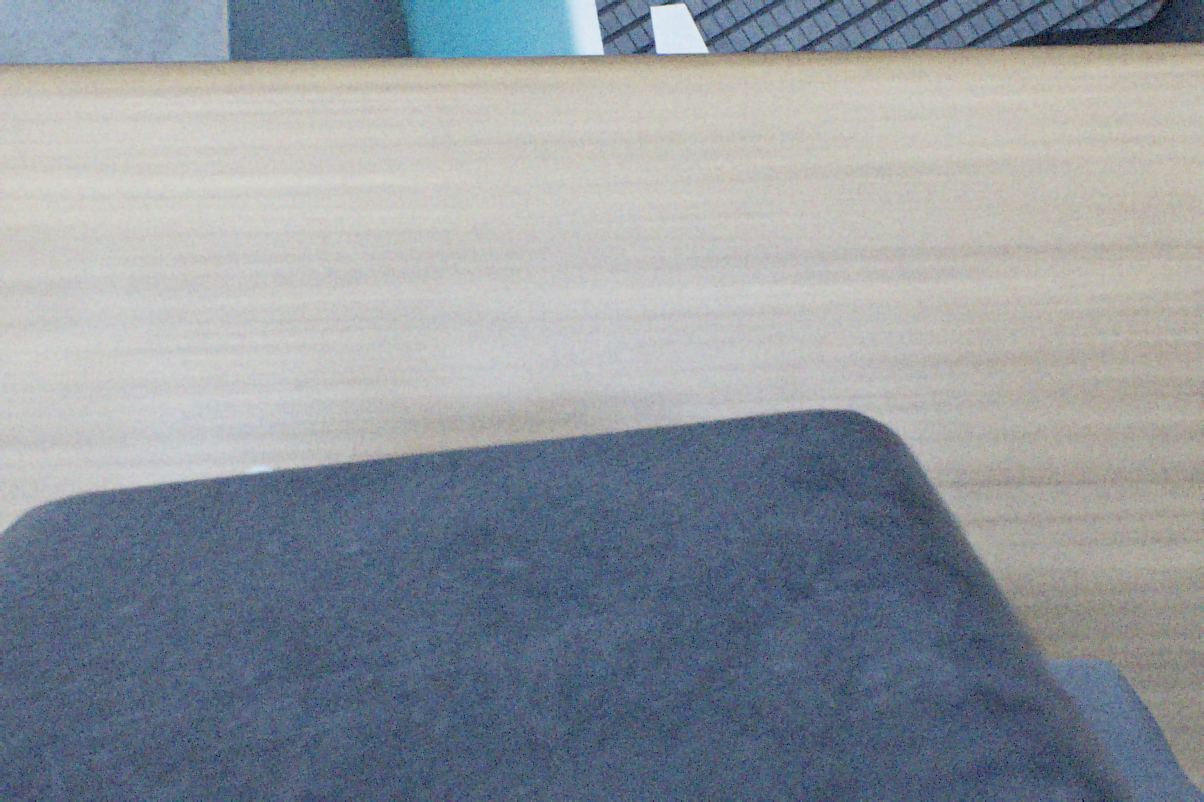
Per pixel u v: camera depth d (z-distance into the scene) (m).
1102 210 0.183
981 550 0.182
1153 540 0.183
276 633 0.051
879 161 0.181
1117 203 0.183
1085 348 0.182
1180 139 0.183
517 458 0.066
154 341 0.178
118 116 0.178
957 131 0.182
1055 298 0.182
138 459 0.177
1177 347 0.183
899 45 0.620
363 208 0.179
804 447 0.063
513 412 0.179
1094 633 0.182
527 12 0.623
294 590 0.054
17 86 0.178
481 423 0.179
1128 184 0.183
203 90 0.178
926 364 0.182
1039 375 0.182
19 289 0.177
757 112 0.181
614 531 0.056
